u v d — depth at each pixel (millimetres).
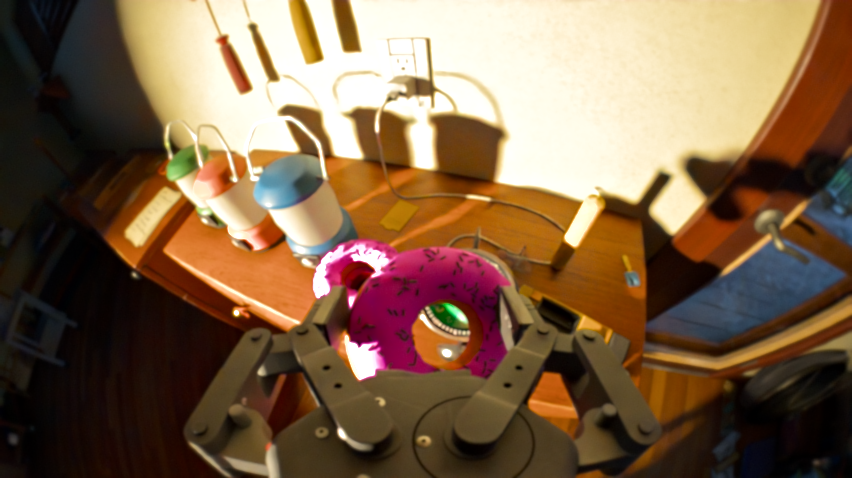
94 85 520
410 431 66
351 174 509
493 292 156
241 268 409
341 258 321
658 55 197
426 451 60
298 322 353
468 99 354
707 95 200
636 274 348
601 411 66
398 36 297
